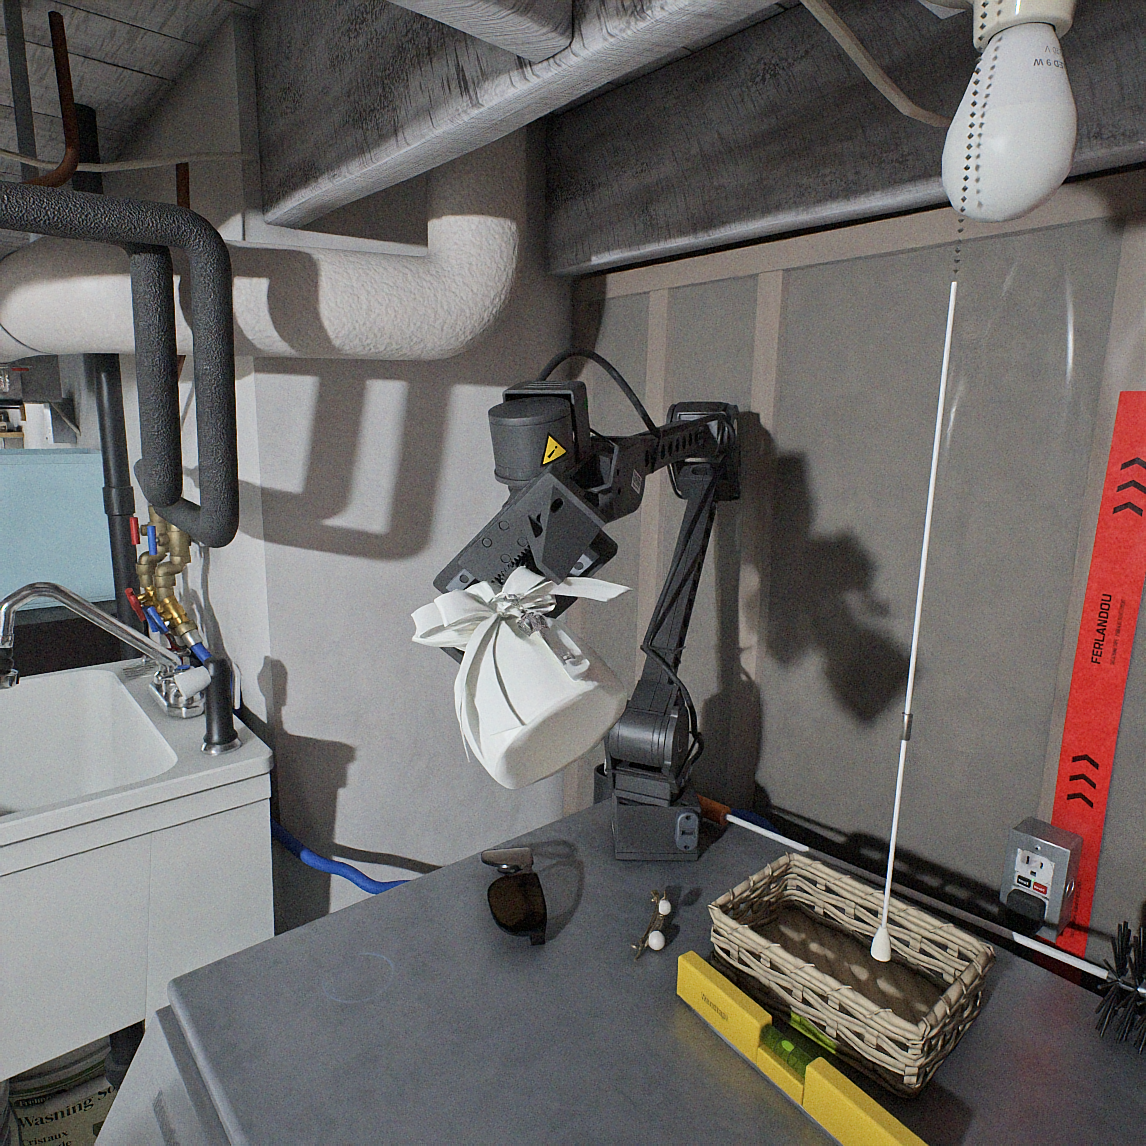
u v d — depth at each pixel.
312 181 0.841
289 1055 0.602
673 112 1.015
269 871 1.022
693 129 0.993
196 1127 0.570
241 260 0.820
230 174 0.970
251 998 0.660
